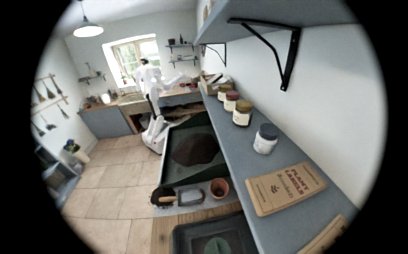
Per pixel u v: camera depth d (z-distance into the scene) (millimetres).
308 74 206
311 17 121
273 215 142
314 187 155
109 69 1947
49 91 1092
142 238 827
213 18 174
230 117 404
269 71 336
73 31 1275
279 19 158
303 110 237
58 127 1284
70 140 1348
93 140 2041
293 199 147
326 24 134
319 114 196
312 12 104
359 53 104
